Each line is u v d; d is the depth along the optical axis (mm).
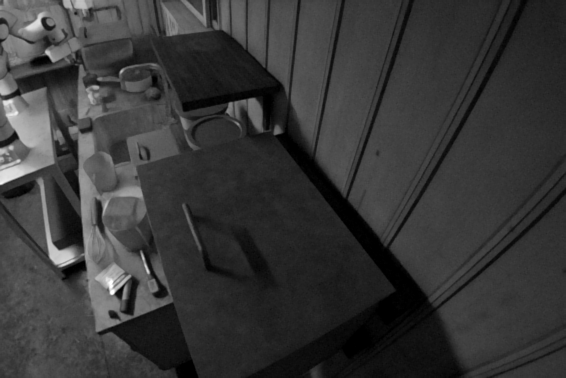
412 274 451
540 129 233
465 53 273
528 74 227
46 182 2023
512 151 263
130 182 1292
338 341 532
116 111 1649
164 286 988
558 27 191
